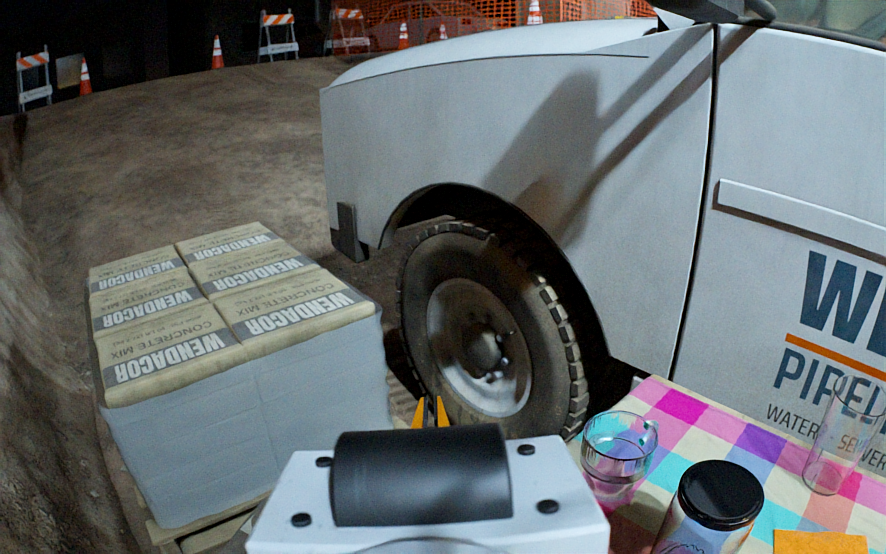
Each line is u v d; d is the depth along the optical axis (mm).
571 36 1061
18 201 3061
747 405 931
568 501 132
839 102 641
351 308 1433
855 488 492
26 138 4394
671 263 1000
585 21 1140
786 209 772
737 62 761
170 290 1541
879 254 651
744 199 831
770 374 877
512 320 1434
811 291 775
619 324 1144
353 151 1771
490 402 1662
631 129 979
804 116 699
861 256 684
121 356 1171
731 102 797
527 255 1348
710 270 931
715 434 636
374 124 1631
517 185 1257
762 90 744
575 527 119
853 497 479
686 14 582
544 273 1326
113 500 1353
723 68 785
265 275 1643
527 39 1150
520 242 1384
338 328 1403
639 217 1028
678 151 916
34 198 3319
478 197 2126
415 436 142
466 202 2189
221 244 1923
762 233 826
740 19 736
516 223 1464
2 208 2471
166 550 1172
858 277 696
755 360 898
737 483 394
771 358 869
